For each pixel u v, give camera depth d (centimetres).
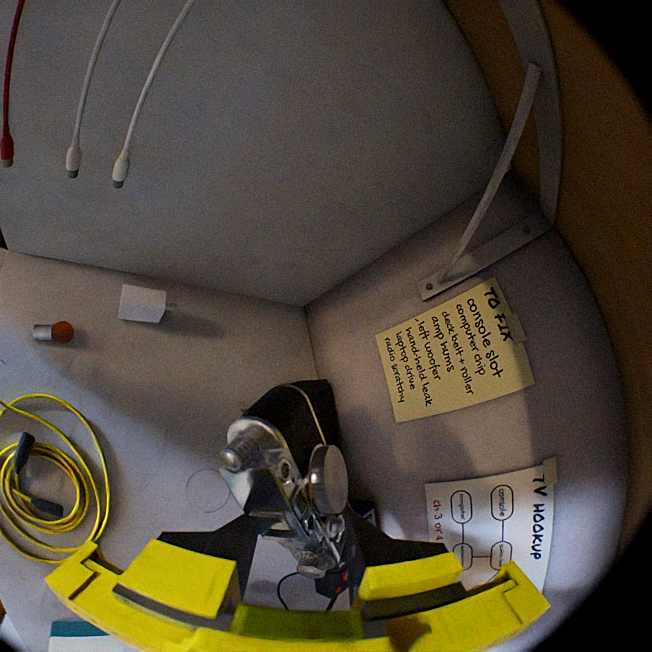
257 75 10.6
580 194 6.5
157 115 11.8
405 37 7.5
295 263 31.1
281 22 7.4
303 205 22.1
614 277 5.8
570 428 10.0
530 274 15.9
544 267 14.5
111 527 14.0
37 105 7.4
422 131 14.5
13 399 13.7
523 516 10.3
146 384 23.1
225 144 15.2
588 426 8.3
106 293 24.1
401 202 22.4
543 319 14.5
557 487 8.8
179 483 20.3
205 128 13.7
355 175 19.1
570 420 10.2
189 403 25.1
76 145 9.5
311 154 16.9
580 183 6.0
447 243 24.1
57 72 6.2
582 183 5.8
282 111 13.3
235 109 12.7
